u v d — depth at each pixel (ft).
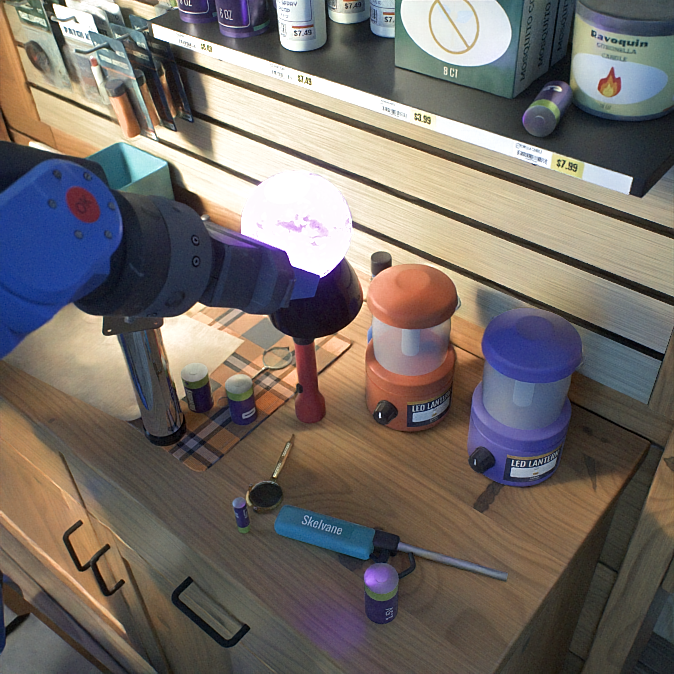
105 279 1.660
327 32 2.598
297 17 2.408
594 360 3.011
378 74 2.342
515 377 2.619
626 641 3.594
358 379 3.446
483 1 2.067
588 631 4.164
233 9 2.540
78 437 3.259
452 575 2.715
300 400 3.217
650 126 2.028
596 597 3.952
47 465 3.761
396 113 2.229
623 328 2.837
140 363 2.870
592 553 3.482
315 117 3.290
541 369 2.582
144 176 4.065
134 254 1.664
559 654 4.108
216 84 3.602
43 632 4.751
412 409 3.105
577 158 1.932
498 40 2.102
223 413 3.311
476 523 2.868
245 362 3.539
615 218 2.613
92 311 1.744
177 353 3.597
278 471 3.064
